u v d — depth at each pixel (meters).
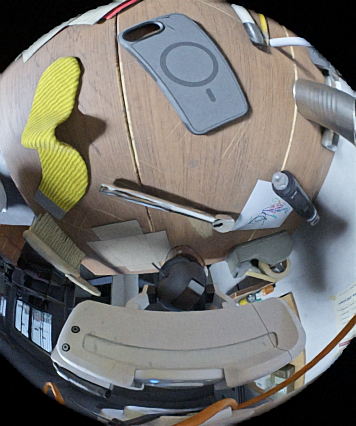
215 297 0.124
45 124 0.076
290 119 0.111
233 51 0.057
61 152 0.116
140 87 0.092
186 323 0.082
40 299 2.540
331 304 0.127
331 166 0.168
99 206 0.190
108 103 0.098
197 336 0.069
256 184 0.193
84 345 0.052
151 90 0.096
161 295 0.127
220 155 0.156
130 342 0.064
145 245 0.271
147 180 0.172
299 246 0.339
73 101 0.082
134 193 0.159
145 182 0.173
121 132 0.124
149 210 0.208
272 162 0.165
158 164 0.158
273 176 0.170
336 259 0.163
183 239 0.273
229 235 0.287
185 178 0.176
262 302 0.088
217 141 0.143
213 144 0.145
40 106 0.067
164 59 0.065
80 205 0.183
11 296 2.091
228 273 1.055
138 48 0.052
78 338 0.055
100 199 0.182
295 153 0.151
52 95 0.065
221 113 0.108
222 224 0.214
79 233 0.228
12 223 0.259
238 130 0.132
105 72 0.071
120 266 0.336
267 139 0.139
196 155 0.154
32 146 0.084
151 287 0.140
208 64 0.069
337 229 0.171
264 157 0.159
